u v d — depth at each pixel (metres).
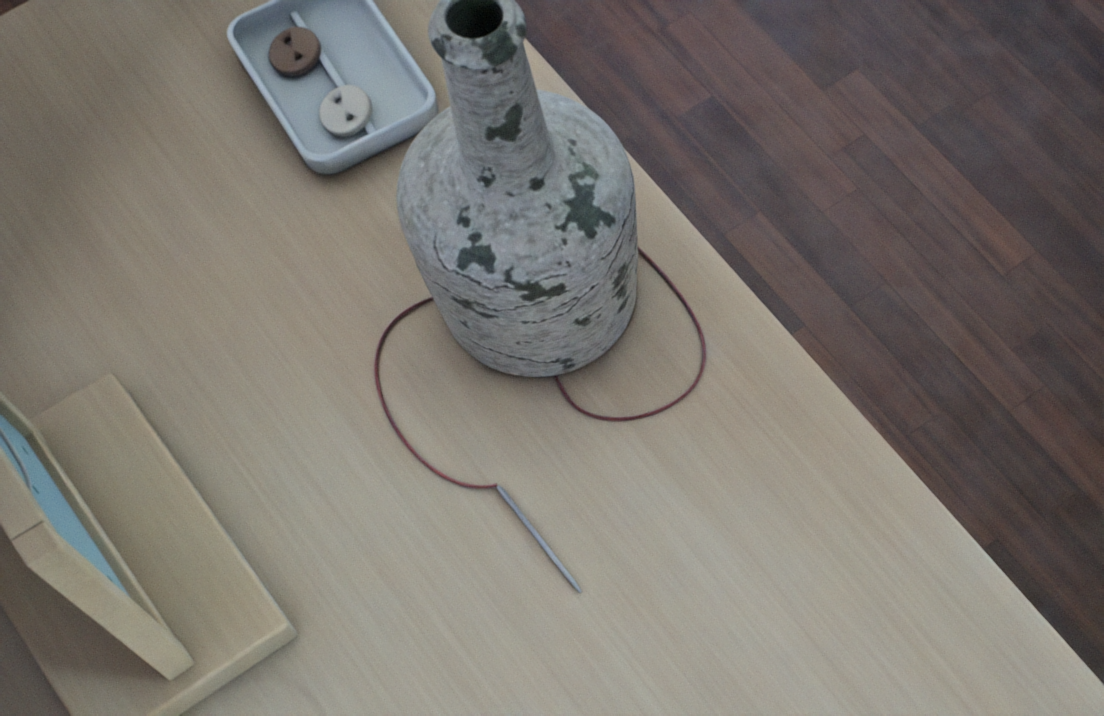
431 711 0.622
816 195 1.607
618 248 0.616
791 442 0.669
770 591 0.643
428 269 0.609
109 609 0.539
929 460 1.493
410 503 0.657
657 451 0.667
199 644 0.616
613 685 0.627
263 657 0.628
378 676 0.628
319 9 0.752
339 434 0.669
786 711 0.623
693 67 1.668
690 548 0.650
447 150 0.603
